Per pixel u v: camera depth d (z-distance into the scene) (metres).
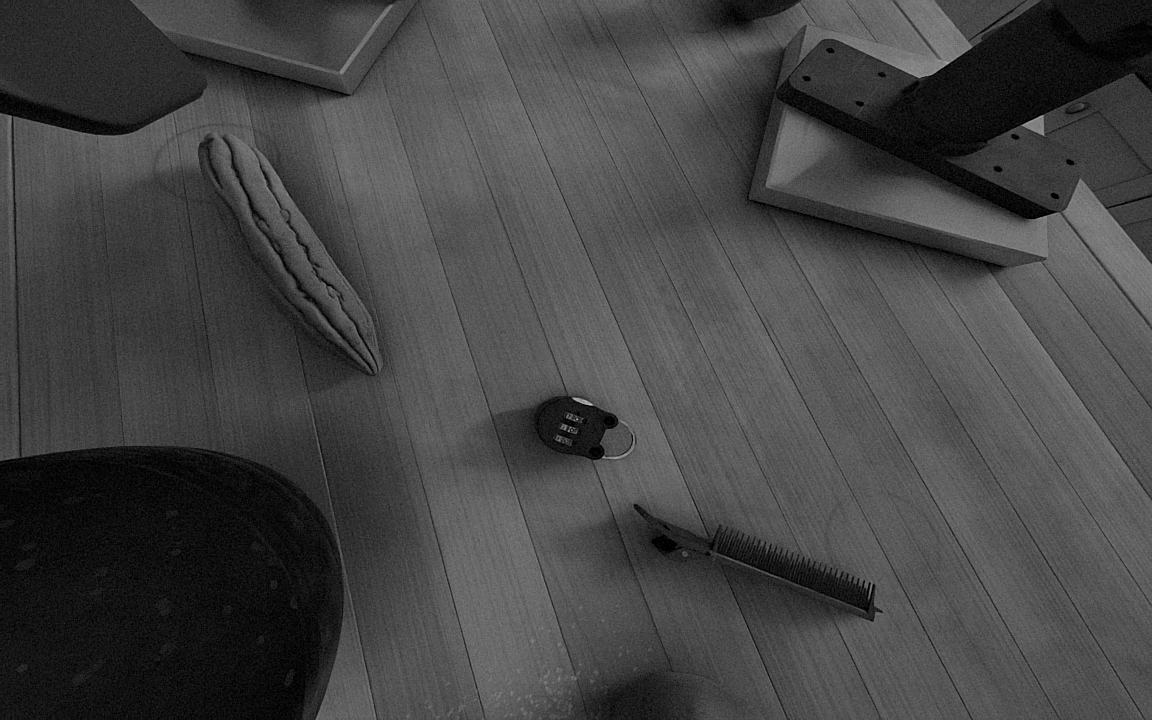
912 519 0.173
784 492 0.172
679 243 0.203
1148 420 0.197
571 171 0.210
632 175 0.213
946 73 0.182
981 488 0.180
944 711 0.153
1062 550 0.175
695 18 0.252
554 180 0.208
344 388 0.169
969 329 0.203
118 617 0.128
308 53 0.197
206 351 0.168
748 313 0.195
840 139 0.211
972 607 0.165
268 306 0.176
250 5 0.203
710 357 0.187
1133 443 0.192
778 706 0.149
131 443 0.156
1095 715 0.157
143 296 0.173
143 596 0.132
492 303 0.185
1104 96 0.819
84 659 0.120
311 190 0.194
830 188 0.201
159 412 0.160
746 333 0.192
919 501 0.176
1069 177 0.203
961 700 0.155
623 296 0.192
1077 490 0.183
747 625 0.156
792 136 0.208
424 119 0.212
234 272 0.179
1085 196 0.236
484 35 0.232
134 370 0.164
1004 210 0.206
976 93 0.173
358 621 0.145
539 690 0.144
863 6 0.269
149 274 0.176
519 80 0.225
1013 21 0.161
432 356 0.176
